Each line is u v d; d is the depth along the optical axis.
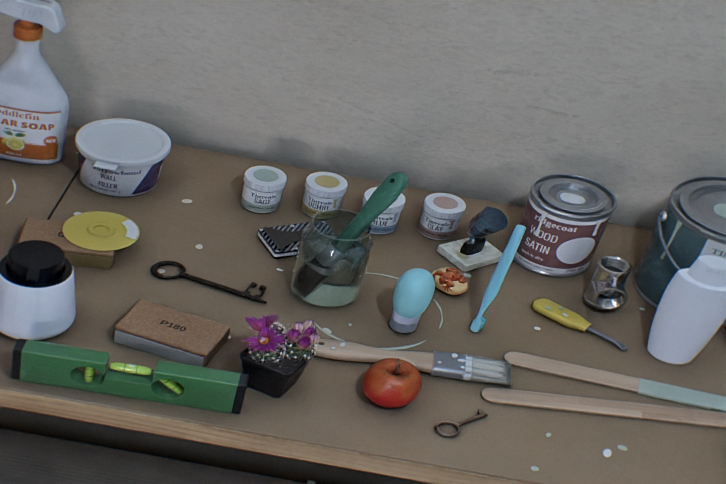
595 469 1.588
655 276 1.833
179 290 1.736
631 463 1.604
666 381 1.732
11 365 1.585
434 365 1.668
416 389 1.595
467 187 2.017
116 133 1.879
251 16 1.871
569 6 1.806
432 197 1.891
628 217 2.019
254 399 1.599
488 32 1.845
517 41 1.849
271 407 1.592
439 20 1.842
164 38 1.910
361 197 1.958
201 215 1.869
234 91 1.954
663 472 1.600
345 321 1.734
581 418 1.654
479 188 2.016
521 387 1.683
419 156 1.991
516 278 1.858
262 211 1.888
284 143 2.004
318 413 1.595
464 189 2.020
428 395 1.647
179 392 1.568
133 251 1.785
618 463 1.601
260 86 1.944
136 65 1.945
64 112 1.861
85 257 1.735
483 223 1.815
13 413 2.433
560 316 1.788
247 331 1.692
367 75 1.911
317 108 1.957
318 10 1.853
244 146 2.015
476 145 1.967
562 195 1.845
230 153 2.027
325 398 1.617
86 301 1.693
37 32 1.781
